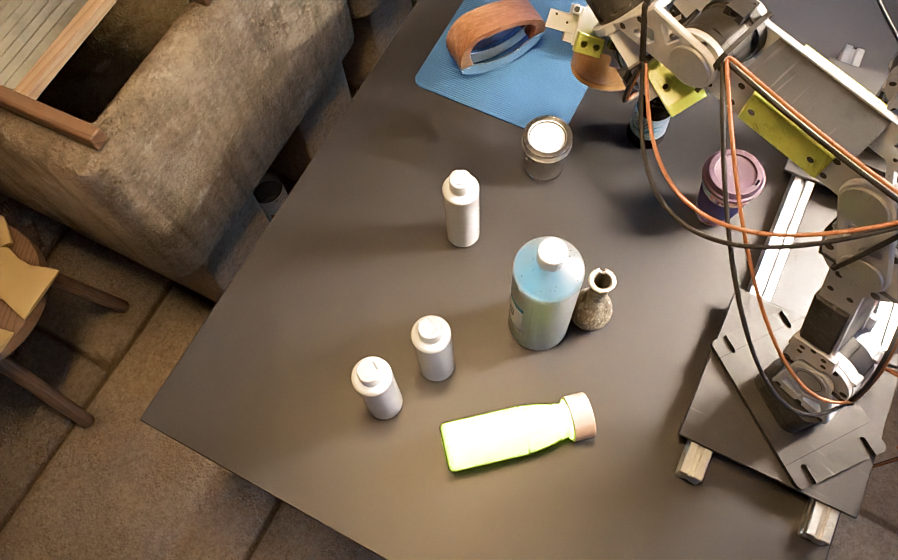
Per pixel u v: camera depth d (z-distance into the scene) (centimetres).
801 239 111.8
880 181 58.3
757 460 96.2
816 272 109.6
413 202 117.8
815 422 90.4
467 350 107.8
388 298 111.7
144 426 178.5
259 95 142.6
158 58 117.9
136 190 121.3
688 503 98.0
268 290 113.2
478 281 112.0
